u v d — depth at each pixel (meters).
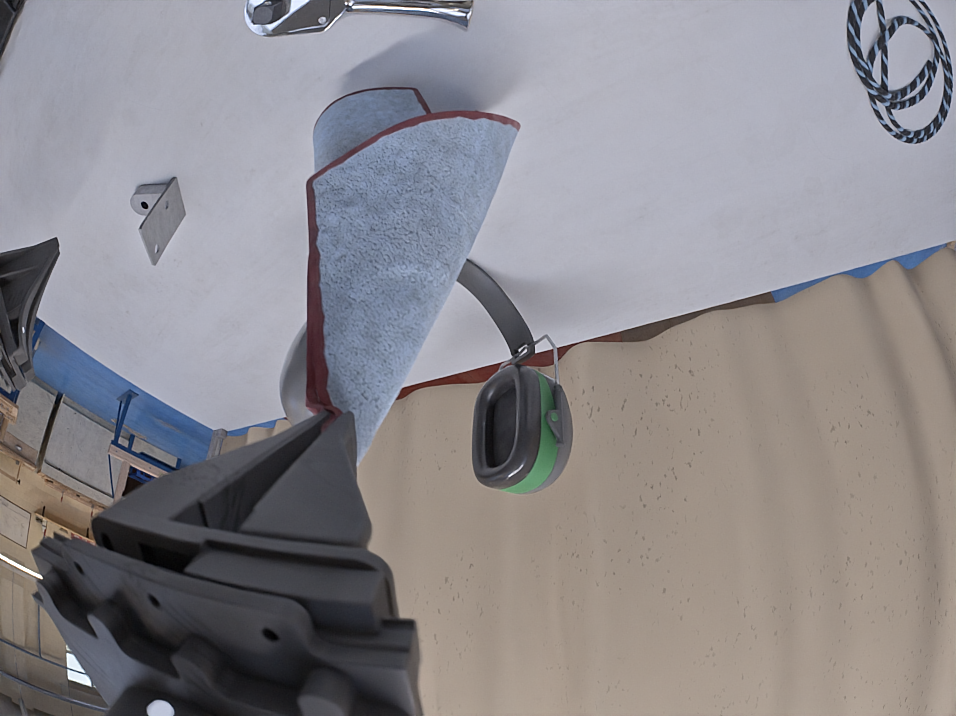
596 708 0.330
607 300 0.482
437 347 0.571
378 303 0.155
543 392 0.372
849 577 0.274
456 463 0.584
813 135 0.265
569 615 0.417
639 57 0.247
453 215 0.172
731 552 0.357
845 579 0.277
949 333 0.296
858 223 0.332
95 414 3.442
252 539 0.057
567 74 0.267
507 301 0.440
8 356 0.176
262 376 0.651
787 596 0.303
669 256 0.417
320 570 0.054
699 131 0.292
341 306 0.156
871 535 0.274
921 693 0.122
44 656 1.943
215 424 0.840
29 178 0.274
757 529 0.352
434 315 0.167
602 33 0.235
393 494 0.604
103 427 3.470
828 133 0.257
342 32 0.237
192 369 0.642
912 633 0.179
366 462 0.667
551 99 0.287
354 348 0.150
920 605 0.190
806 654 0.259
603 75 0.264
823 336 0.398
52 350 2.361
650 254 0.418
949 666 0.110
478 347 0.569
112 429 3.607
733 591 0.336
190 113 0.275
